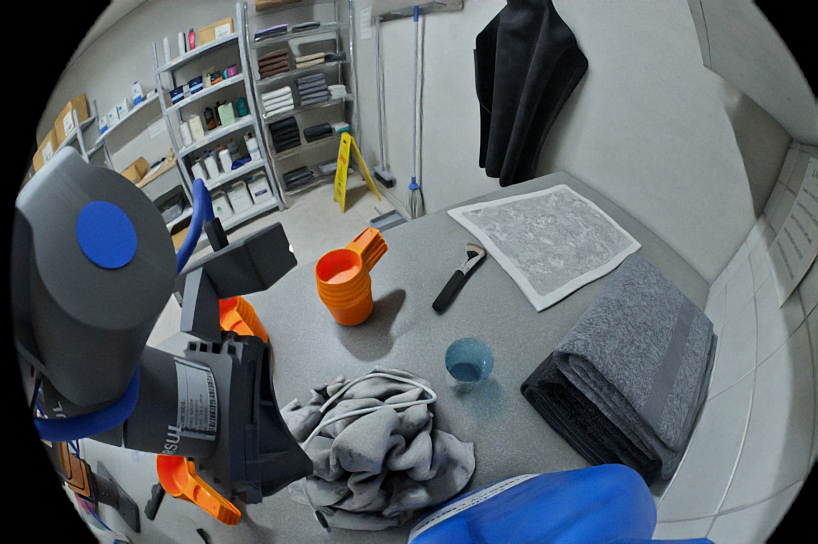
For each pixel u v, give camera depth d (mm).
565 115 691
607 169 665
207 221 111
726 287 359
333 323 390
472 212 585
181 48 714
